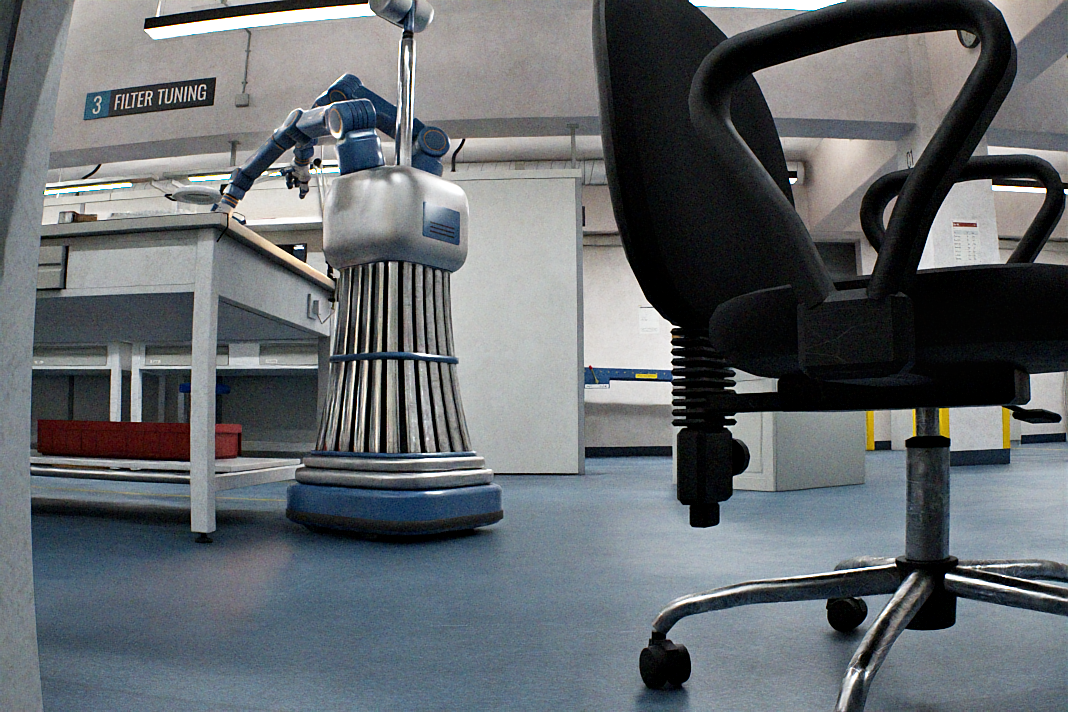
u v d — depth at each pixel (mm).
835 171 7601
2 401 425
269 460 2722
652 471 5616
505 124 5541
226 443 2764
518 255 5473
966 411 4996
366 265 2372
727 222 1042
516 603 1406
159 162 8463
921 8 621
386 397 2295
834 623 1120
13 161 431
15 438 437
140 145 5642
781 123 5416
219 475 2137
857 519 2467
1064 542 1705
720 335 828
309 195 5602
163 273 2089
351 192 2361
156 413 5526
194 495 2023
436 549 2049
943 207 5129
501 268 5472
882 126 5358
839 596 873
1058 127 5186
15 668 415
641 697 879
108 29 5350
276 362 4726
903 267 631
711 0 4009
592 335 8801
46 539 1891
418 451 2247
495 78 5451
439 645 1116
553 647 1108
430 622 1256
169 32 4194
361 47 5534
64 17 470
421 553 1979
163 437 2486
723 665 992
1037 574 888
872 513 2608
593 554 1963
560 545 2124
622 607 1362
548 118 5431
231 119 5545
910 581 786
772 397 948
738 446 1077
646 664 914
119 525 2270
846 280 720
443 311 2455
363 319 2355
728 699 856
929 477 838
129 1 4988
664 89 941
